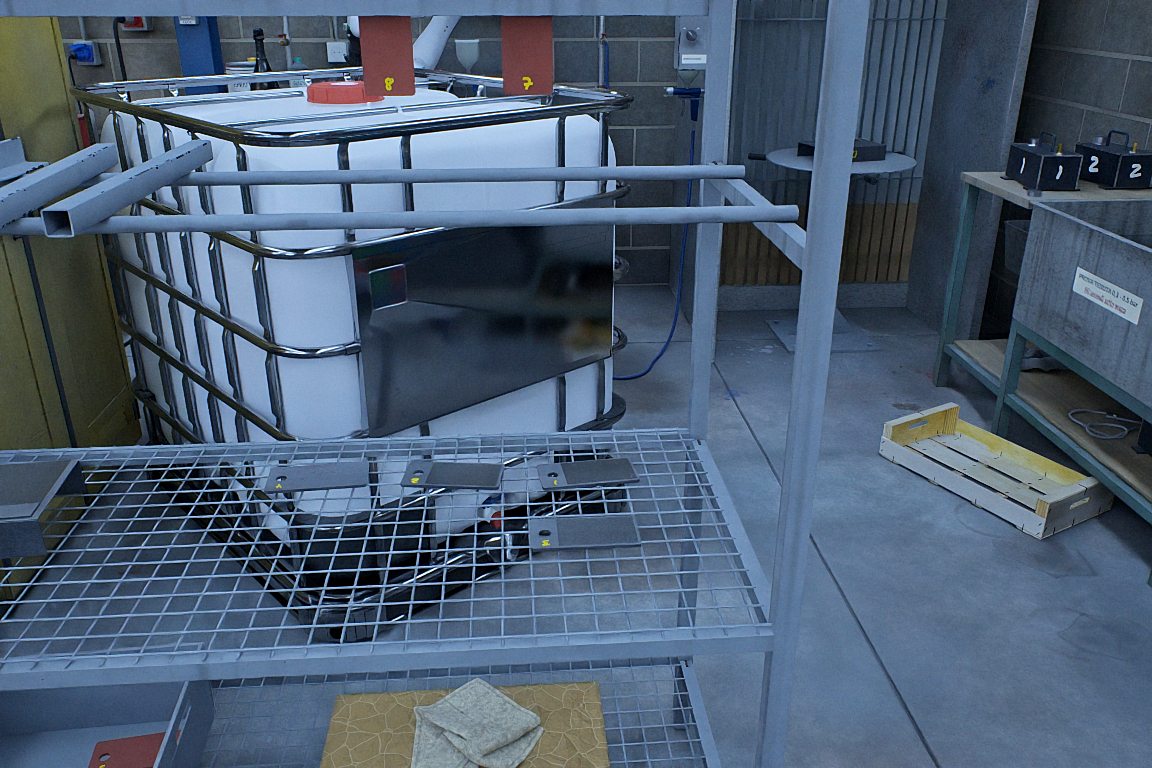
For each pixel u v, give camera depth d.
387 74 1.481
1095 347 2.618
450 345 2.120
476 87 3.952
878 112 4.194
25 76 2.417
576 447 1.693
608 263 2.397
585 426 2.549
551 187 2.238
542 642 1.163
